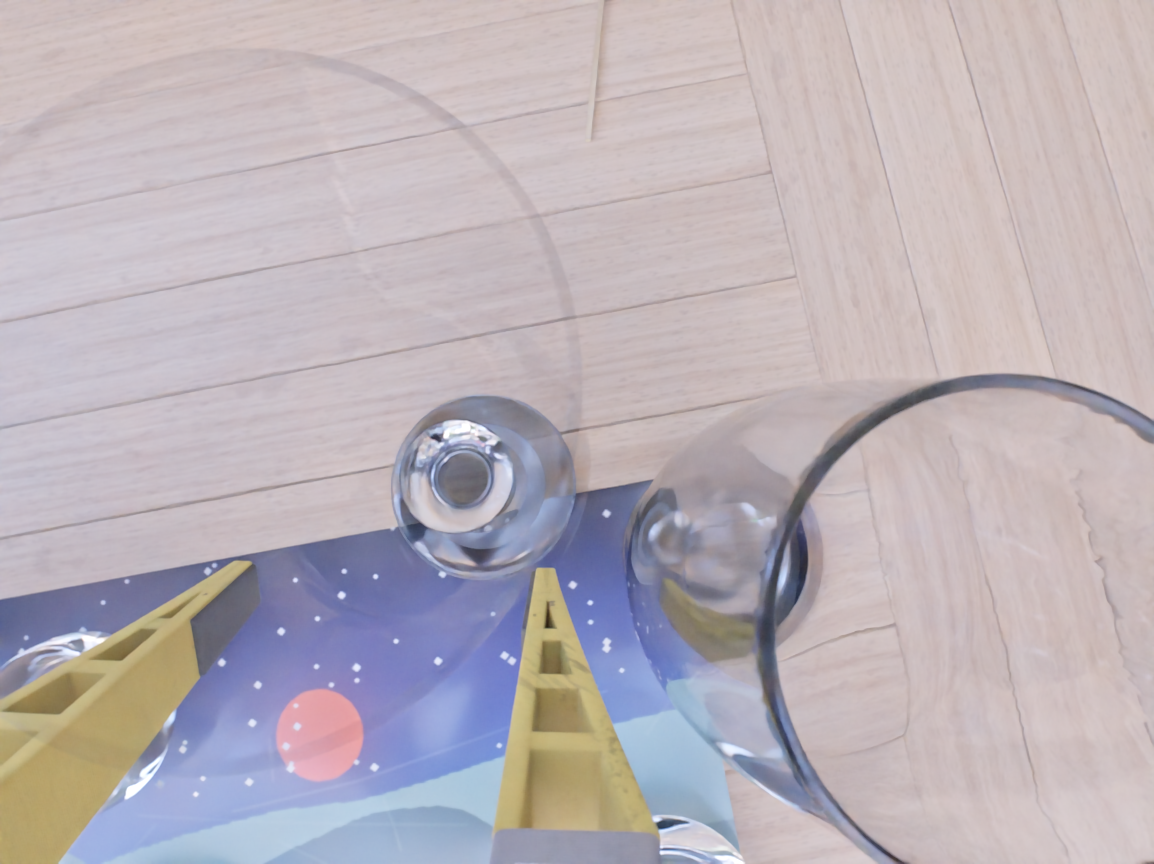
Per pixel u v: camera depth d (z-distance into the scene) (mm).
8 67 309
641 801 85
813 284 284
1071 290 280
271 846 263
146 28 309
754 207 288
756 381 279
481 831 261
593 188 292
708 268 286
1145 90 289
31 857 90
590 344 284
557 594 138
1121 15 294
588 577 271
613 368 282
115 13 310
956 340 279
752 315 283
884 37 296
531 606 133
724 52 297
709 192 290
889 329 280
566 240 289
